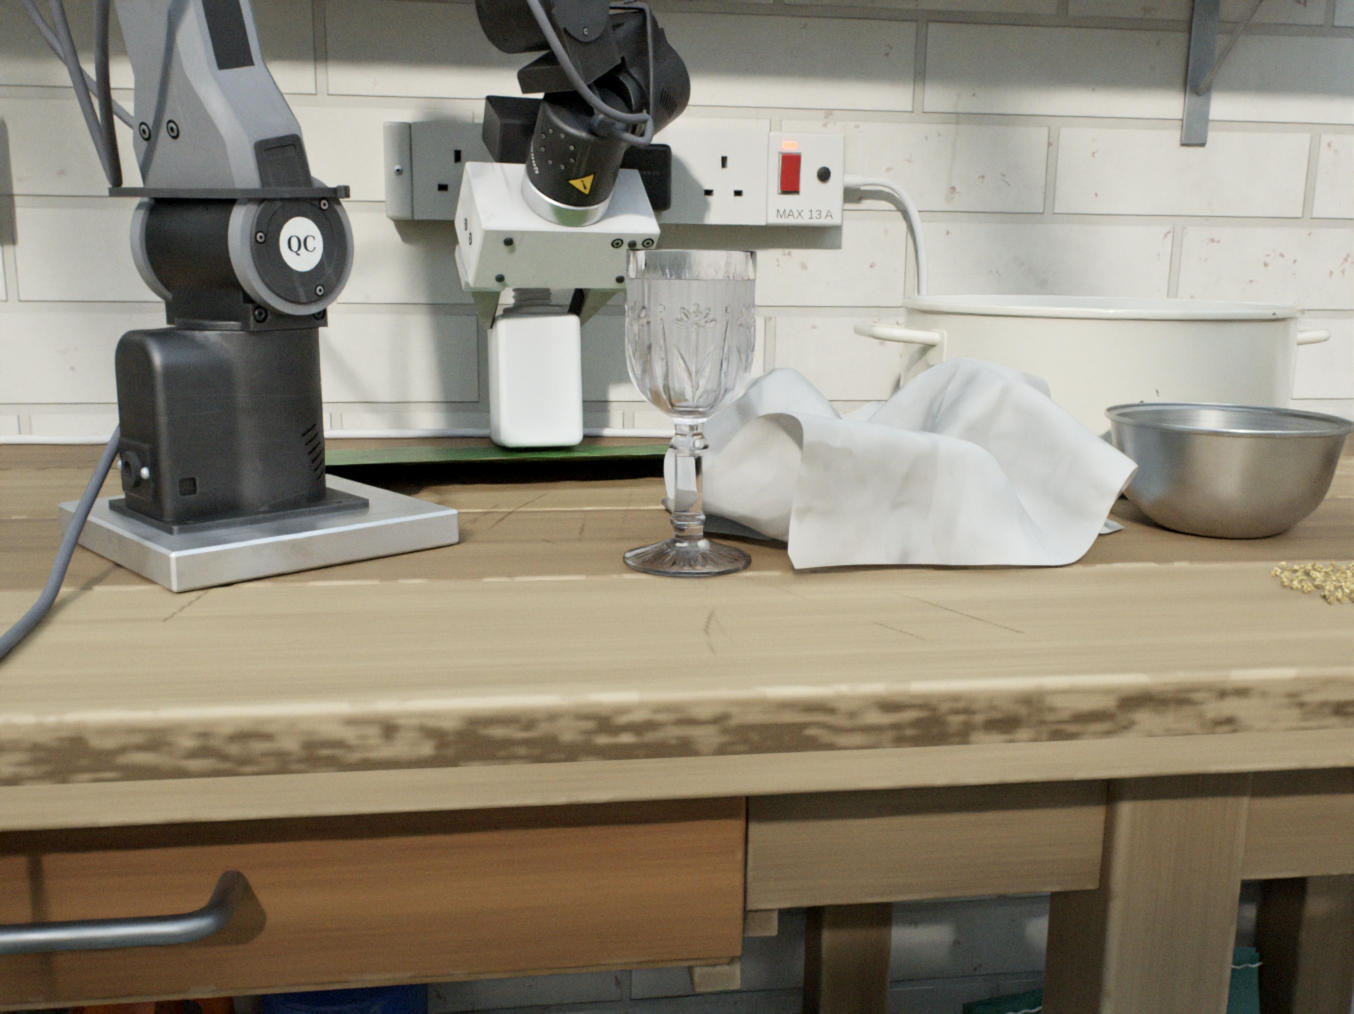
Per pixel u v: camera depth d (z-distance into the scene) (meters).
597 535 0.627
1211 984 0.545
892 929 1.116
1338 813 0.548
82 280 0.914
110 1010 0.917
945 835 0.524
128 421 0.561
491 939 0.486
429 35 0.913
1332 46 1.008
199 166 0.539
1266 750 0.439
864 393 1.012
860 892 0.524
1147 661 0.442
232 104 0.525
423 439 0.938
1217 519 0.620
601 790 0.408
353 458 0.839
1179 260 1.026
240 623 0.473
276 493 0.572
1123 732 0.430
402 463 0.728
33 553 0.576
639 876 0.489
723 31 0.940
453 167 0.903
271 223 0.539
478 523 0.651
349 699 0.395
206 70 0.522
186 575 0.510
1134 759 0.432
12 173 0.893
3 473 0.777
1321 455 0.606
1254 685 0.433
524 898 0.484
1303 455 0.602
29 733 0.378
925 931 1.121
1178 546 0.619
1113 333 0.721
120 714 0.382
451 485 0.756
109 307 0.920
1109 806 0.531
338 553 0.557
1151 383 0.724
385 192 0.902
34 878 0.456
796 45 0.950
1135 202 1.011
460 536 0.621
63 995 0.466
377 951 0.480
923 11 0.958
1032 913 1.132
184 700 0.392
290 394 0.569
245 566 0.527
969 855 0.527
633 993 1.093
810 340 0.997
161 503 0.546
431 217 0.908
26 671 0.417
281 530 0.548
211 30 0.521
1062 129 0.991
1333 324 1.056
